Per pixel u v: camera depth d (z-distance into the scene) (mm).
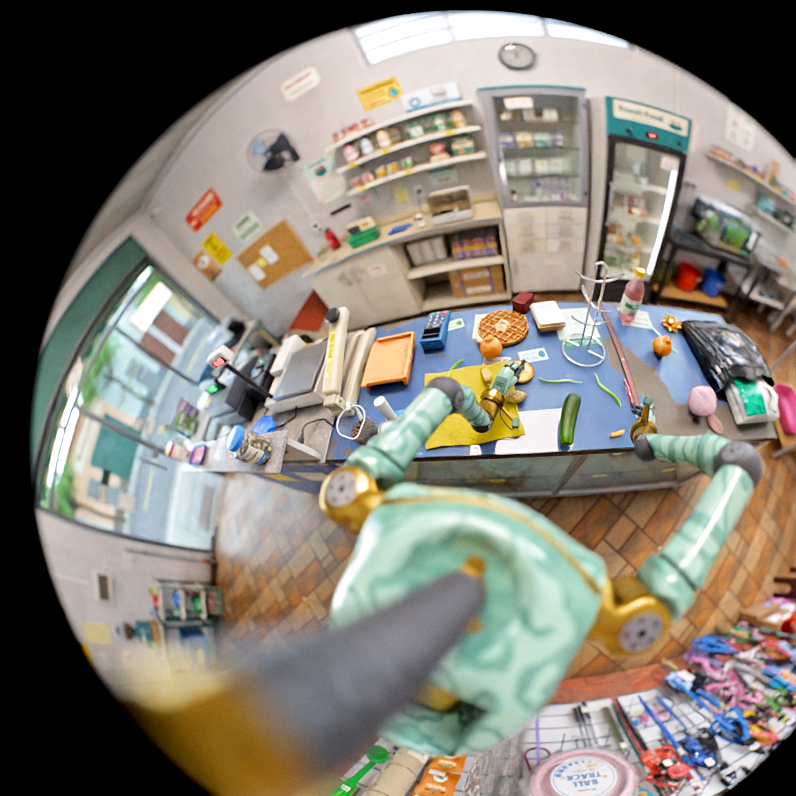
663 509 1263
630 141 517
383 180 1111
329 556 1611
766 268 813
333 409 792
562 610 167
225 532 1937
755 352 483
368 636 55
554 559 192
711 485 205
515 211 1307
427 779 286
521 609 177
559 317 746
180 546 1452
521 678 144
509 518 218
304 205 1272
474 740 124
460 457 696
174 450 688
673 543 202
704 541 173
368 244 1499
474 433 703
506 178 1061
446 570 213
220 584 1720
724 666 491
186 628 1030
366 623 65
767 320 1426
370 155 896
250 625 1493
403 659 58
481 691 144
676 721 353
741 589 873
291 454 747
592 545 1306
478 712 166
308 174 1005
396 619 75
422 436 368
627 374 668
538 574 181
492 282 1944
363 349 869
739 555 971
